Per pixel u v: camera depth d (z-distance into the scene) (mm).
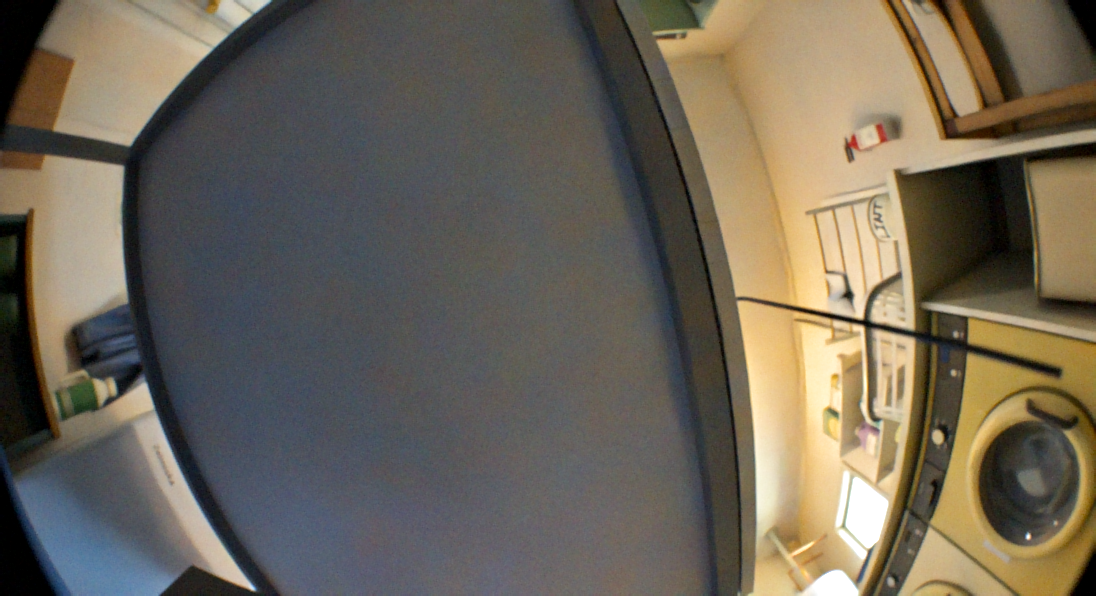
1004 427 284
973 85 403
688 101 1995
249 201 402
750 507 432
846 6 816
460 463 445
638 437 443
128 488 267
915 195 544
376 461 445
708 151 2032
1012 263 421
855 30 852
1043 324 196
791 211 1901
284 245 411
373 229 411
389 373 431
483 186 408
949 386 497
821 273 1763
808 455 2199
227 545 435
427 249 415
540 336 428
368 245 413
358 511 456
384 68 387
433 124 398
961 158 346
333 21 372
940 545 425
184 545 358
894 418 752
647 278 422
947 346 130
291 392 434
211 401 437
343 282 418
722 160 2038
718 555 425
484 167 406
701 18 1157
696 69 1968
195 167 390
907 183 541
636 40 363
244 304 419
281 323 423
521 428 440
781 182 1906
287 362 429
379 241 413
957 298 475
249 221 405
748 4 1308
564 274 420
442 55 387
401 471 447
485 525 457
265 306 420
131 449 322
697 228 397
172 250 405
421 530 459
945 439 492
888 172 555
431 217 411
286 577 486
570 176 408
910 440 613
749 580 453
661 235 378
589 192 410
